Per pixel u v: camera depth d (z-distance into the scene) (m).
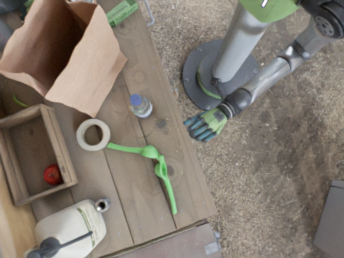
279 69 0.902
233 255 1.721
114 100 0.955
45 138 0.935
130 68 0.969
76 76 0.680
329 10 0.582
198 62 1.848
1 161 0.851
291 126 1.815
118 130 0.941
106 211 0.906
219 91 0.869
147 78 0.962
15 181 0.860
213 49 1.856
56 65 0.846
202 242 0.994
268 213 1.747
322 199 1.746
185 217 0.894
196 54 1.856
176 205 0.900
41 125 0.941
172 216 0.913
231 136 1.820
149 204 0.904
